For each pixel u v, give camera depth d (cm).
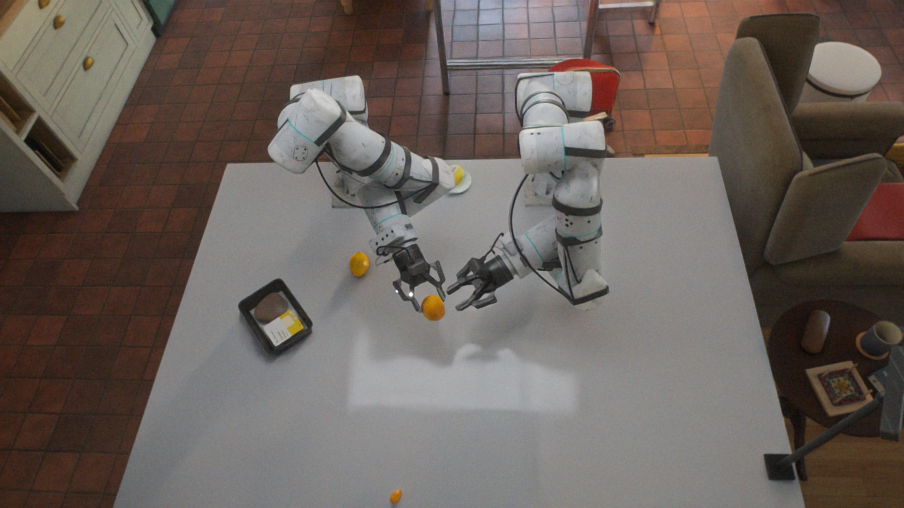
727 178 207.7
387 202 153.7
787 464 138.2
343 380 164.6
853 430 172.7
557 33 367.3
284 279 184.2
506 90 342.9
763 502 139.7
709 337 163.2
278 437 157.2
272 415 160.6
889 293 204.4
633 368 160.1
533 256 150.9
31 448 247.2
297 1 407.0
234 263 188.9
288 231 194.3
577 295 146.9
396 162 145.0
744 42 195.6
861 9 359.0
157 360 265.2
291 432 157.6
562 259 145.4
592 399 156.3
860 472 217.9
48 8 294.1
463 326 170.8
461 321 171.7
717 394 154.5
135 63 373.1
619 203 190.3
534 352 164.8
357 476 150.1
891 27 348.2
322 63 368.7
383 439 154.8
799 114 231.2
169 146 339.1
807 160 217.0
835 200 168.3
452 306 174.6
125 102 363.2
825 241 187.6
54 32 298.2
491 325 170.3
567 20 373.5
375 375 164.7
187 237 302.0
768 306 215.9
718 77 335.9
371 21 388.2
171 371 170.0
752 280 214.1
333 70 364.3
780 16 197.4
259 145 333.9
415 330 171.3
